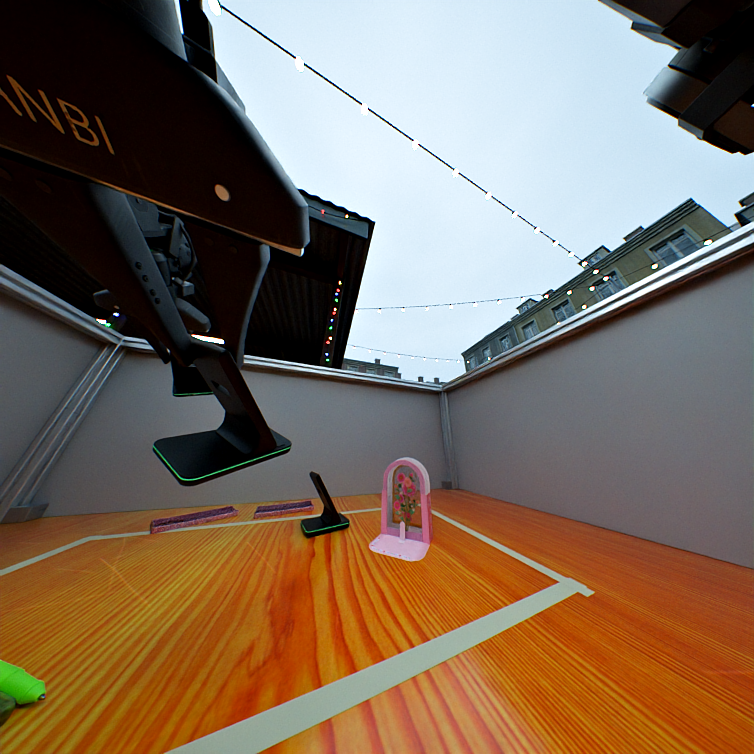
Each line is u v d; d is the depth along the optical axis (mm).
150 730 119
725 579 262
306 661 162
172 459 162
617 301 454
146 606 215
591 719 126
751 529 289
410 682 148
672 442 370
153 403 638
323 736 119
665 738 116
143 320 125
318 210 945
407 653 169
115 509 526
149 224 269
